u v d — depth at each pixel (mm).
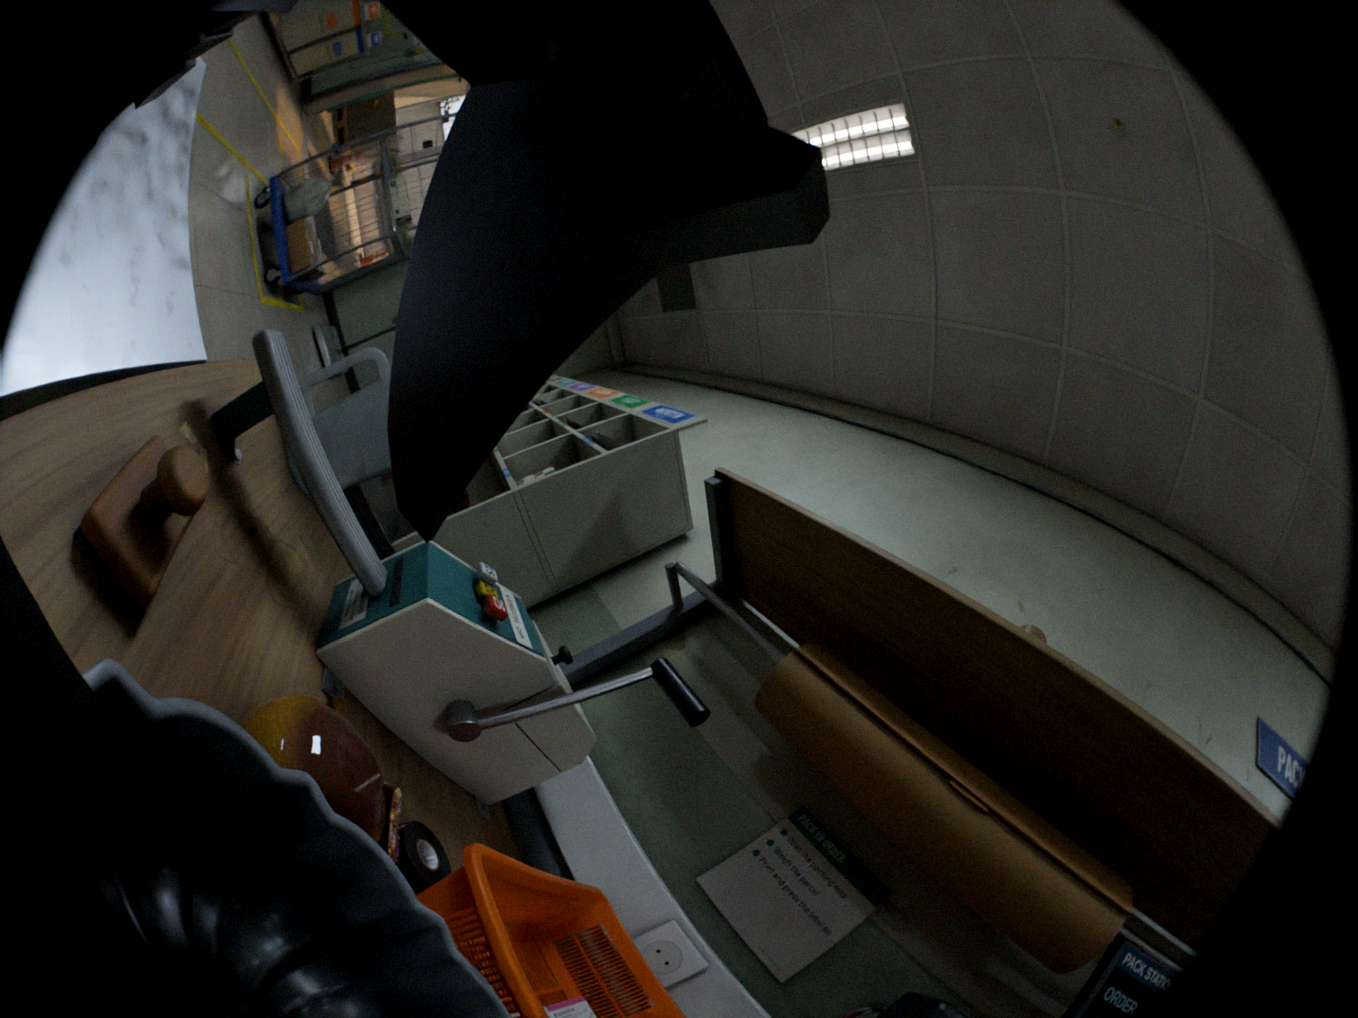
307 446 230
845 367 1873
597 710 693
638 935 307
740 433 1770
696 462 1570
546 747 441
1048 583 679
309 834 79
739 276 2209
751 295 2203
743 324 2398
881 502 1120
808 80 1019
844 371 1890
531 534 879
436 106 5961
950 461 1262
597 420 1389
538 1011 84
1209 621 306
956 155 795
